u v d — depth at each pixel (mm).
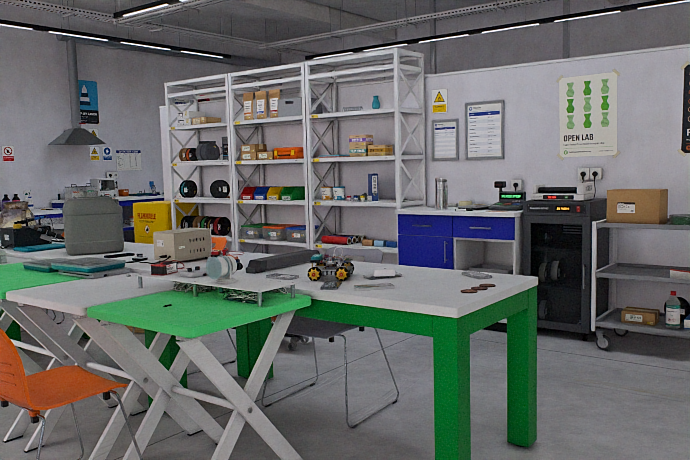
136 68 9935
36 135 8774
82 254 4118
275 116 6402
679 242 4638
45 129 8867
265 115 6496
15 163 8571
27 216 4971
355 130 6236
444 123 5657
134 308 2594
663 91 4610
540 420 3279
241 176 6808
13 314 3162
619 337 4754
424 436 3123
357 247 5814
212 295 2817
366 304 2602
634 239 4817
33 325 3241
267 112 6897
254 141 7050
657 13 8449
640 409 3390
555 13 9226
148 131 10144
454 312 2367
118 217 4187
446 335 2400
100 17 8203
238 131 7182
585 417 3303
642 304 4826
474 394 3668
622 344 4575
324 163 6500
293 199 6306
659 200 4277
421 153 5757
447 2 9362
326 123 6438
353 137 5812
